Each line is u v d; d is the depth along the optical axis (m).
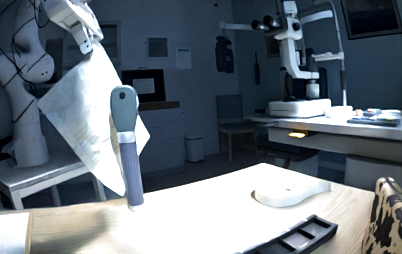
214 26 3.530
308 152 1.552
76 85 0.306
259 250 0.214
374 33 1.605
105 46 2.693
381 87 1.648
